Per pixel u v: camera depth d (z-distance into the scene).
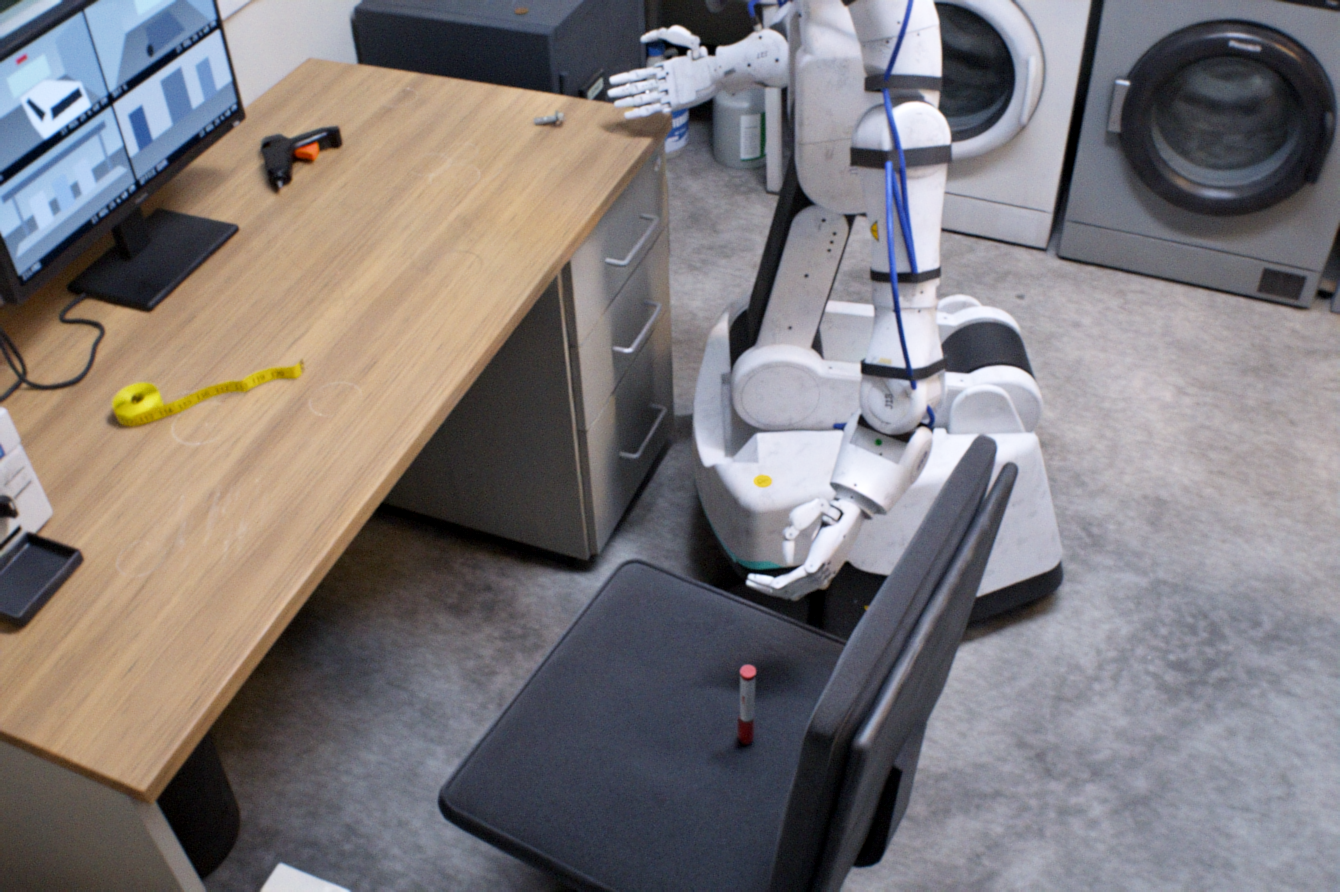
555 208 1.963
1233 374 2.790
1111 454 2.614
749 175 3.432
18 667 1.339
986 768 2.082
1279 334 2.890
